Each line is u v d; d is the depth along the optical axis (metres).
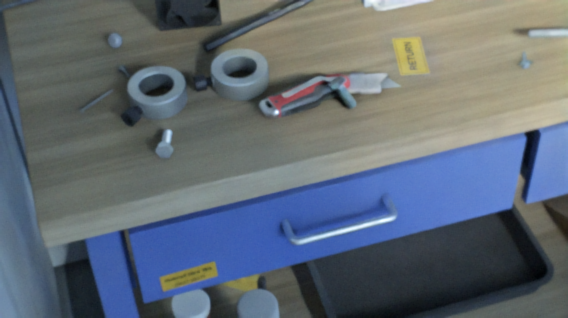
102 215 1.019
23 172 1.871
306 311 1.717
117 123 1.106
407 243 1.815
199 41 1.208
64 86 1.154
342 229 1.148
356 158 1.078
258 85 1.121
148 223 1.109
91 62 1.185
